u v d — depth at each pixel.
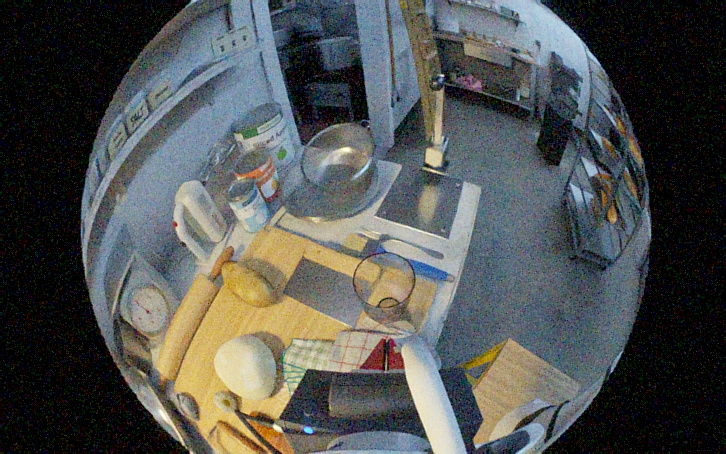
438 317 0.419
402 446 0.078
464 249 0.497
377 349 0.220
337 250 0.527
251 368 0.306
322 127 2.348
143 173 0.398
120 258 0.287
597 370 0.590
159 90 0.286
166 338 0.342
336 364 0.339
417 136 2.101
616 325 0.724
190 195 0.431
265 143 0.620
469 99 2.594
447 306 0.436
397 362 0.192
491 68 2.392
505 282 1.225
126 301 0.274
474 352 1.025
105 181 0.197
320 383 0.143
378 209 0.578
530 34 1.535
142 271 0.335
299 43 1.908
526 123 2.254
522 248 1.336
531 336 1.000
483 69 2.471
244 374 0.297
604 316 0.860
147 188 0.427
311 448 0.096
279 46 2.039
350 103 2.109
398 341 0.283
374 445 0.079
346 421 0.103
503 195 1.607
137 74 0.189
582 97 1.701
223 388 0.326
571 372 0.745
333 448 0.083
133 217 0.394
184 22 0.204
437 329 0.406
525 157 1.862
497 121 2.252
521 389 0.369
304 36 2.062
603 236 1.049
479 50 1.835
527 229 1.412
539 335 0.989
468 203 0.570
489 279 1.253
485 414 0.355
